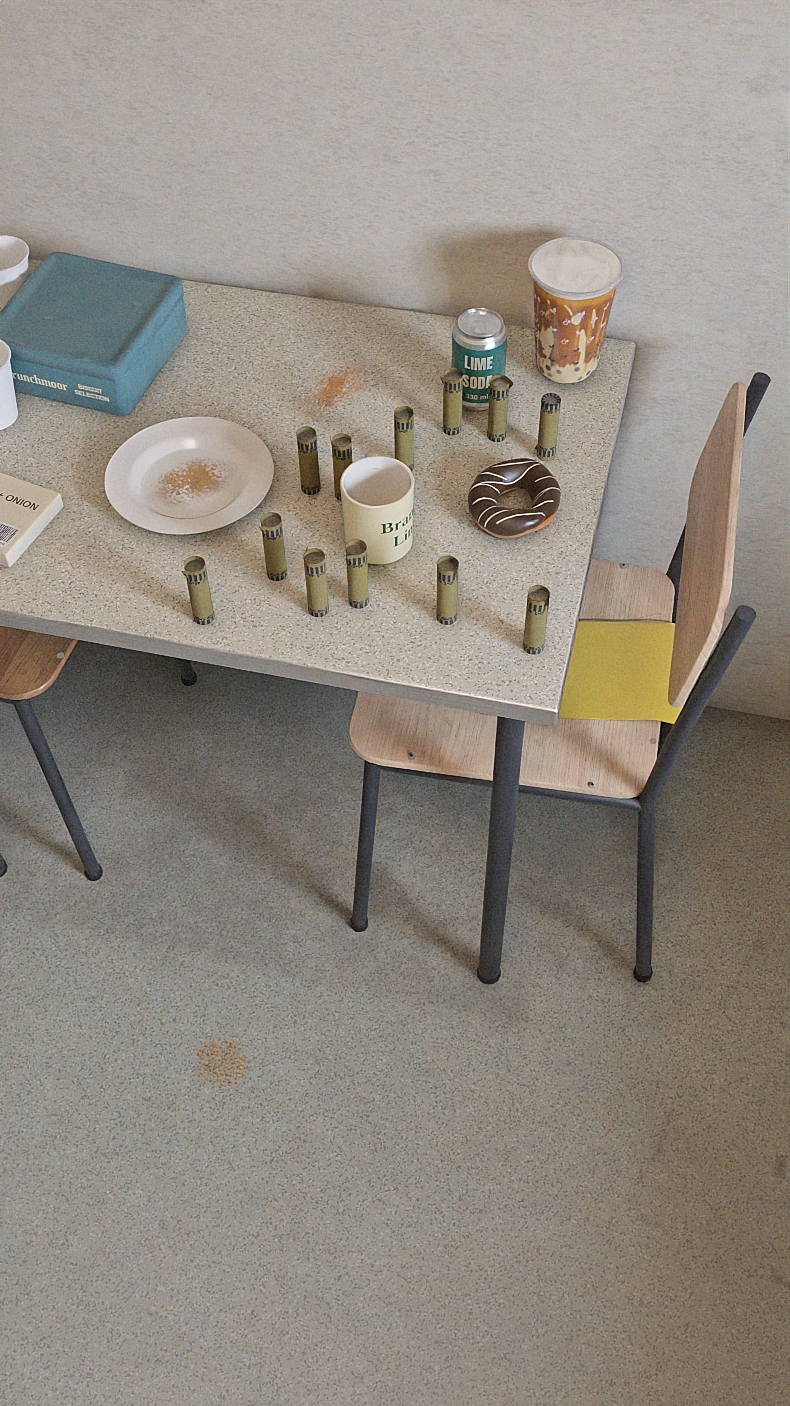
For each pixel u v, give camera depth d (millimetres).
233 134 1744
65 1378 1754
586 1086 1975
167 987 2079
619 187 1675
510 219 1744
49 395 1761
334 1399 1734
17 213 1920
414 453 1697
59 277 1801
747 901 2151
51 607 1555
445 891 2170
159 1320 1794
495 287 1828
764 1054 1999
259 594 1561
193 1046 2022
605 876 2182
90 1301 1810
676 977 2075
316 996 2066
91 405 1748
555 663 1494
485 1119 1948
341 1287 1815
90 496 1662
